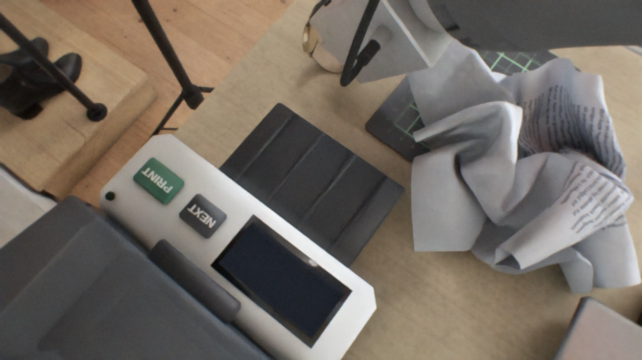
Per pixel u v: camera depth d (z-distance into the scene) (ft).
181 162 0.807
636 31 0.460
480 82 1.097
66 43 4.264
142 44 4.764
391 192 0.986
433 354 1.007
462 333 1.023
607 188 0.840
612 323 0.904
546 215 0.822
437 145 1.134
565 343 0.898
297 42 1.305
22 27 4.334
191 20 4.870
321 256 0.752
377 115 1.211
